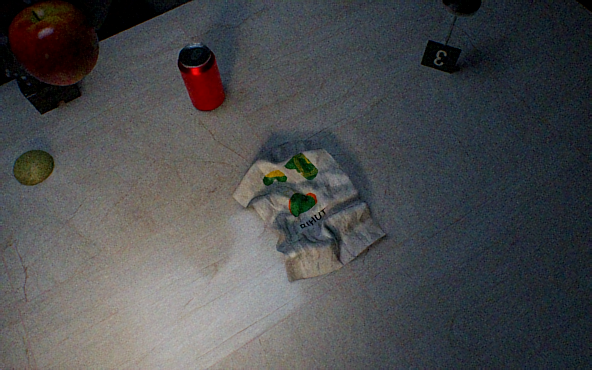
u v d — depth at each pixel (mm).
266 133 786
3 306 655
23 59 385
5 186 753
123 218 717
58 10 393
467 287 646
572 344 603
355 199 701
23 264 685
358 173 742
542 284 644
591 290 637
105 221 715
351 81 835
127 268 677
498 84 821
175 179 748
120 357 616
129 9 2016
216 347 618
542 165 737
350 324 627
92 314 645
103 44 908
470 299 637
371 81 834
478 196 714
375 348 611
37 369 612
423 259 668
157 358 614
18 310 651
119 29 1957
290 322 631
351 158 756
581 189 714
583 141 757
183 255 684
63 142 792
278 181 730
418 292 645
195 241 694
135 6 2024
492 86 819
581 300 631
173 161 765
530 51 857
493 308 630
